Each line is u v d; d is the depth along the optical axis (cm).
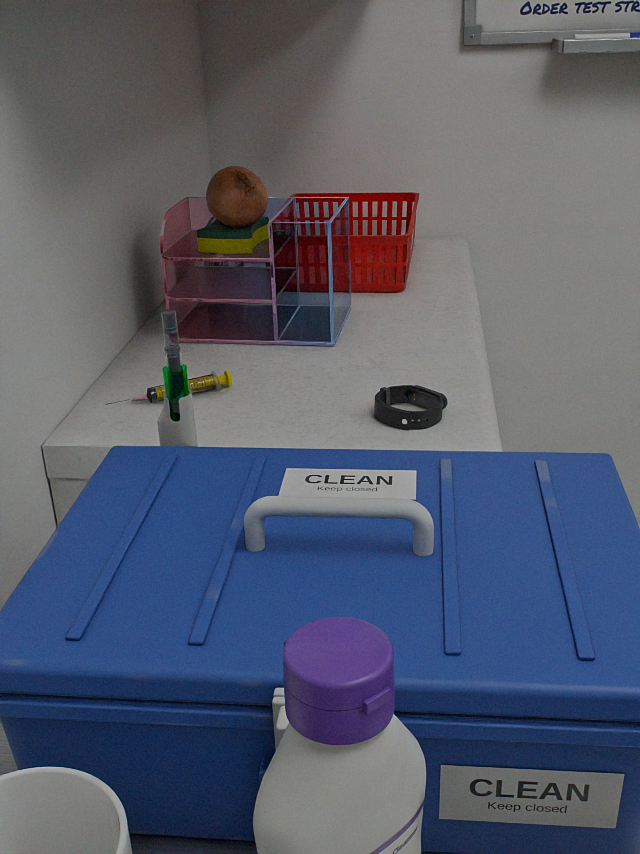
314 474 63.9
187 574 53.4
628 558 53.4
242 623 49.1
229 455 67.0
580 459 64.7
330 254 109.3
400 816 35.0
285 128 158.9
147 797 50.3
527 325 169.3
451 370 106.0
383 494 61.0
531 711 44.4
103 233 109.0
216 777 49.0
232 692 45.7
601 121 153.3
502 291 167.1
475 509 59.0
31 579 53.5
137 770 49.3
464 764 46.7
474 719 45.2
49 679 46.6
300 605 50.4
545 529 56.5
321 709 31.8
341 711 31.7
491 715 44.9
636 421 175.0
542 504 59.3
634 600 49.8
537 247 163.1
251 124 159.2
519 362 172.4
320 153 160.1
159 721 46.8
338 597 50.9
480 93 153.4
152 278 129.0
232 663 46.2
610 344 169.2
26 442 88.5
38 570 54.3
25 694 47.6
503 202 160.5
